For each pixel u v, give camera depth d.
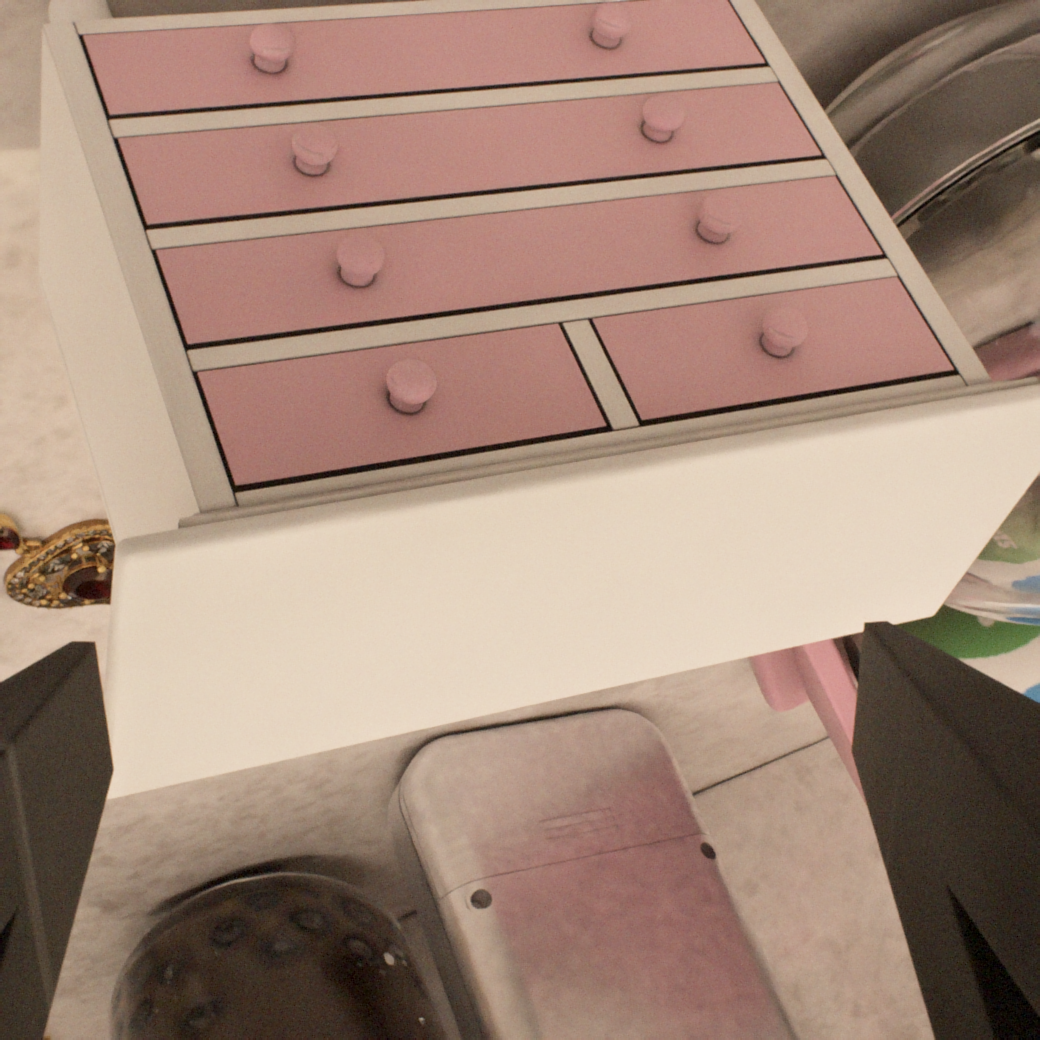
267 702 0.181
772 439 0.175
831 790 0.481
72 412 0.266
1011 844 0.092
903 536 0.202
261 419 0.168
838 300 0.195
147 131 0.187
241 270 0.179
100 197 0.180
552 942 0.374
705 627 0.203
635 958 0.379
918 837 0.107
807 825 0.478
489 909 0.375
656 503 0.176
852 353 0.191
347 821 0.421
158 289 0.175
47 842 0.106
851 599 0.211
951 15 0.264
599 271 0.190
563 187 0.196
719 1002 0.379
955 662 0.108
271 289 0.178
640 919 0.385
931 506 0.199
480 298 0.184
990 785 0.094
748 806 0.483
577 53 0.210
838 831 0.476
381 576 0.169
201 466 0.163
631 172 0.200
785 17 0.251
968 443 0.189
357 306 0.179
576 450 0.174
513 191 0.195
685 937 0.386
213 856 0.410
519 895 0.379
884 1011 0.452
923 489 0.194
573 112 0.204
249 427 0.167
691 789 0.485
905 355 0.192
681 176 0.202
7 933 0.101
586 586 0.185
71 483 0.279
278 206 0.185
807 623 0.212
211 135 0.189
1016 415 0.188
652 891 0.391
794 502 0.186
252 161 0.188
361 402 0.172
